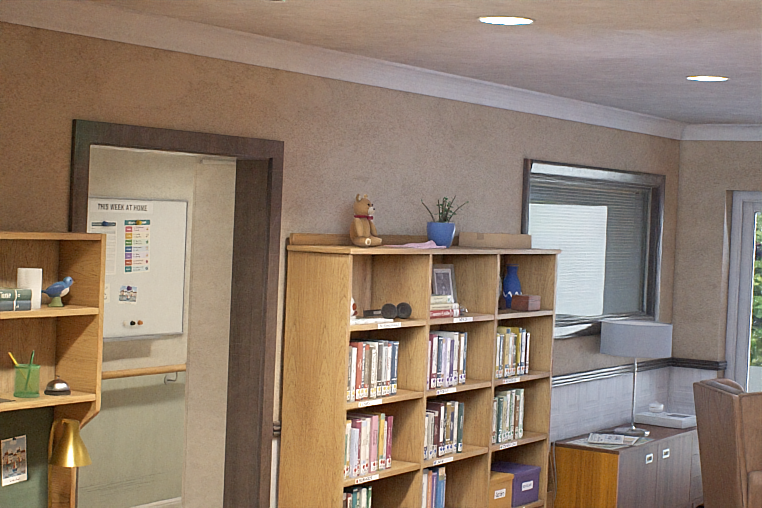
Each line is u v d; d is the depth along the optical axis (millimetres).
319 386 5777
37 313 4459
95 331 4693
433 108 6804
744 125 9093
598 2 4325
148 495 8322
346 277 5707
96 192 7849
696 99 7494
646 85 6858
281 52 5749
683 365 9393
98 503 7978
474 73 6647
